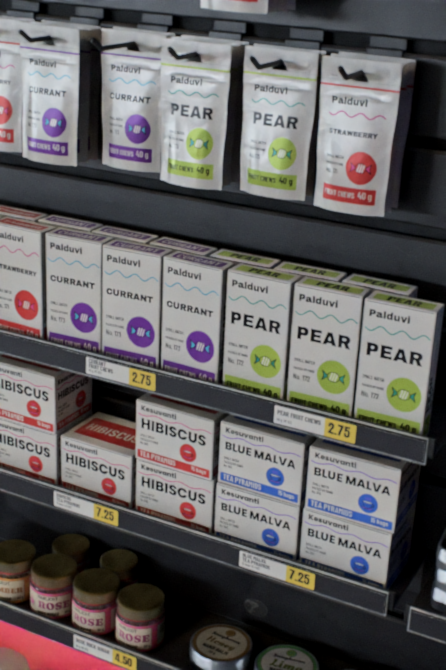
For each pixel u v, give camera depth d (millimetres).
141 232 1085
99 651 1130
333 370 939
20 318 1079
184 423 1027
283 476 996
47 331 1069
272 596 1144
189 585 1192
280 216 1010
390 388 917
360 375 926
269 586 1142
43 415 1105
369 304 902
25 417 1118
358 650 1114
